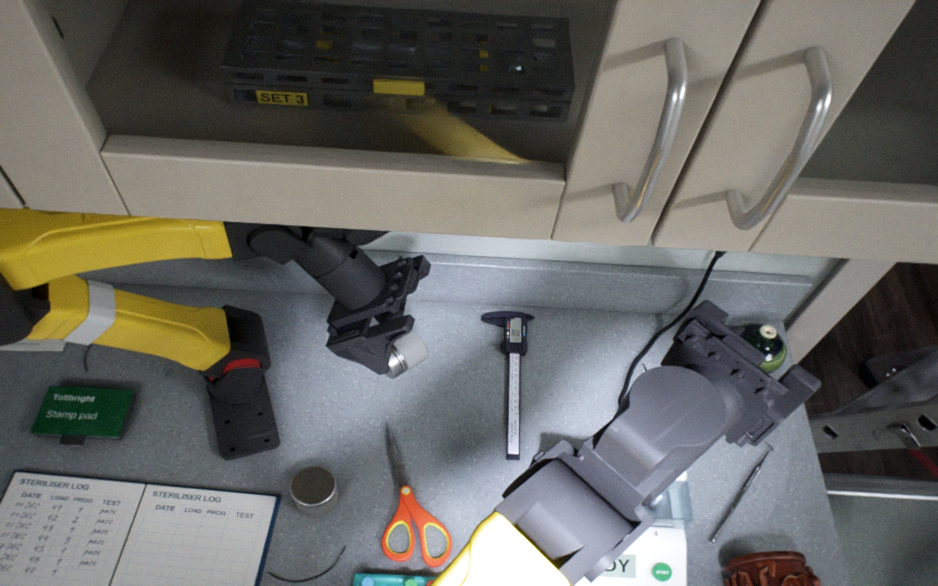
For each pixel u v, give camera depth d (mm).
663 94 347
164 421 957
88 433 925
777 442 984
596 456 485
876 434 1560
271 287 1070
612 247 991
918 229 424
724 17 311
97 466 918
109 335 772
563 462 530
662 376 471
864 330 2178
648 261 1015
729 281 1014
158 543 862
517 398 997
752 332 1010
